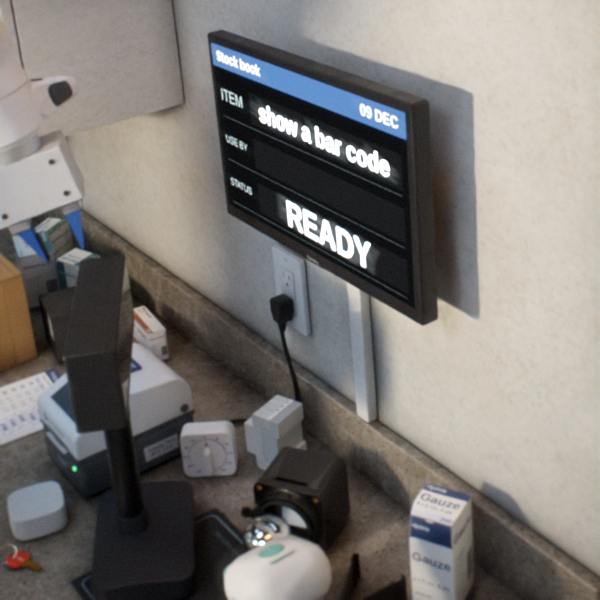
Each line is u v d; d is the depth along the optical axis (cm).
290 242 135.7
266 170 135.6
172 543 131.9
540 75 103.6
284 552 105.6
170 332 185.7
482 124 112.2
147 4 157.6
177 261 183.7
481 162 113.9
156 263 189.9
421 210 113.0
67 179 115.8
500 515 125.6
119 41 156.4
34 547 138.5
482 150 113.3
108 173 198.2
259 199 139.1
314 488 131.9
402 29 118.6
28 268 192.2
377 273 121.6
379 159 115.5
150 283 190.4
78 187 116.4
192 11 156.1
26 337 178.6
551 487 118.8
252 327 167.4
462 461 131.2
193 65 160.3
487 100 110.6
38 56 149.8
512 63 106.3
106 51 155.6
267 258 157.6
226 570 108.4
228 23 148.7
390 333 136.6
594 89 98.6
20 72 112.6
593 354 107.9
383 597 124.0
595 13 96.2
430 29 114.8
